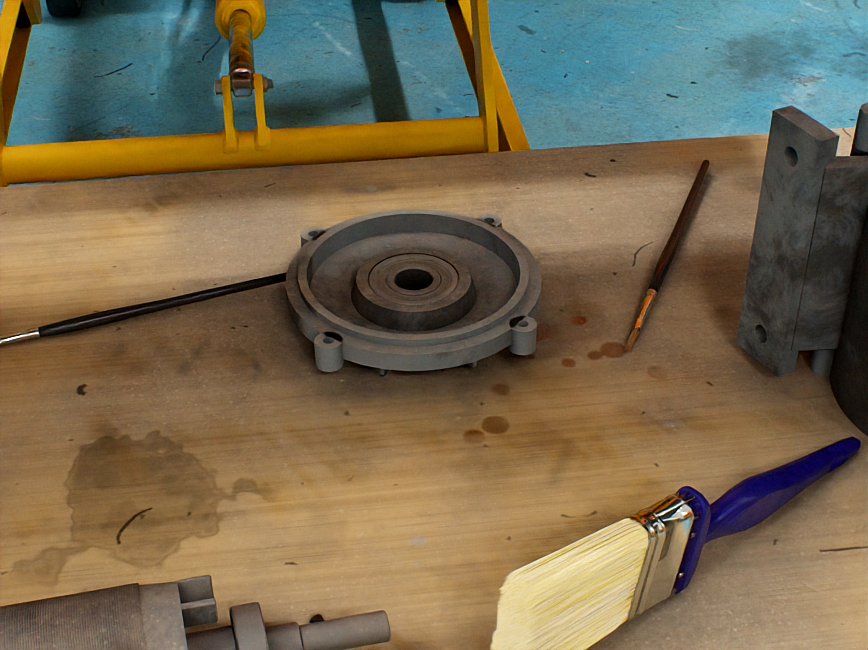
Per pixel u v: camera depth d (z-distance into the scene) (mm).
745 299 713
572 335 747
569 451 674
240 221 836
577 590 534
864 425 682
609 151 902
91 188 866
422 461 669
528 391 710
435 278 745
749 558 619
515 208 847
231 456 672
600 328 752
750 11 1597
